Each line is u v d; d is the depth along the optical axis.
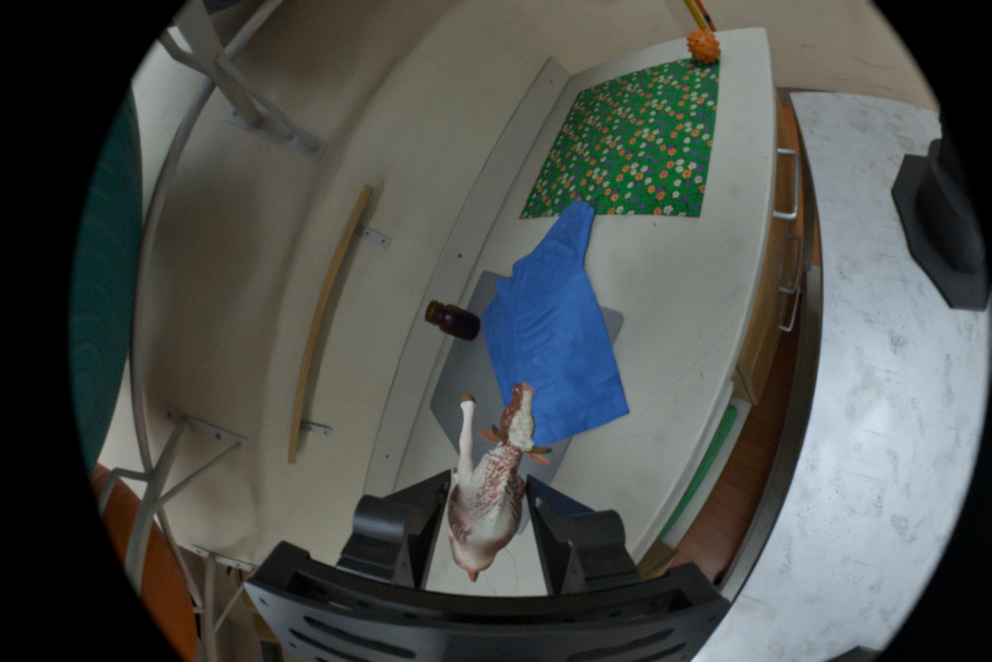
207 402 0.322
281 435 0.446
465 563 0.147
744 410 0.722
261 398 0.408
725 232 0.238
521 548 0.306
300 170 0.360
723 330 0.222
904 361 0.104
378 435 0.571
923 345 0.083
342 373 0.512
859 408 0.143
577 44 0.582
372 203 0.464
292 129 0.277
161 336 0.227
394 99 0.415
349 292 0.485
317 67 0.297
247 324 0.367
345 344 0.504
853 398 0.152
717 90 0.264
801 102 0.217
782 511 0.177
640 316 0.291
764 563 0.167
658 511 0.216
